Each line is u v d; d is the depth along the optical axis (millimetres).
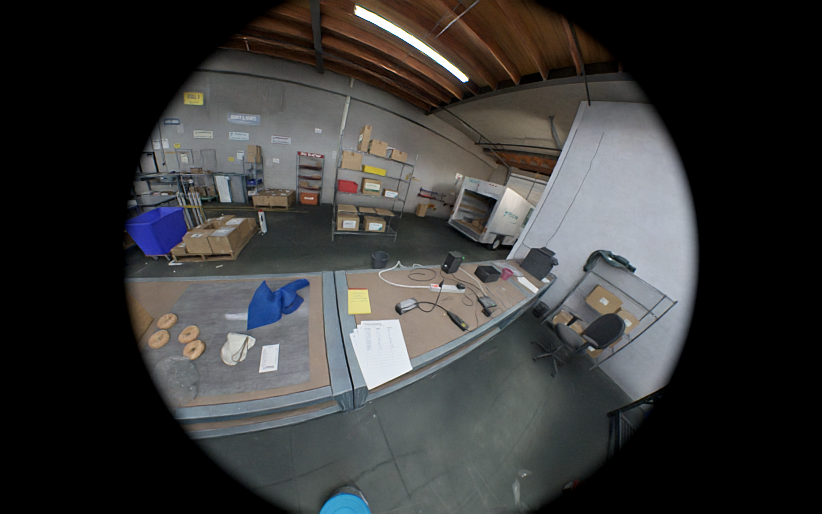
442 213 8229
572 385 1317
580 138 1799
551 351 1639
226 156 2832
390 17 1297
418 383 1215
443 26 1347
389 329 757
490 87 2507
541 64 1339
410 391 1135
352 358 573
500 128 4205
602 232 1761
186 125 1767
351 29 1520
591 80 1036
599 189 1722
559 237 2425
